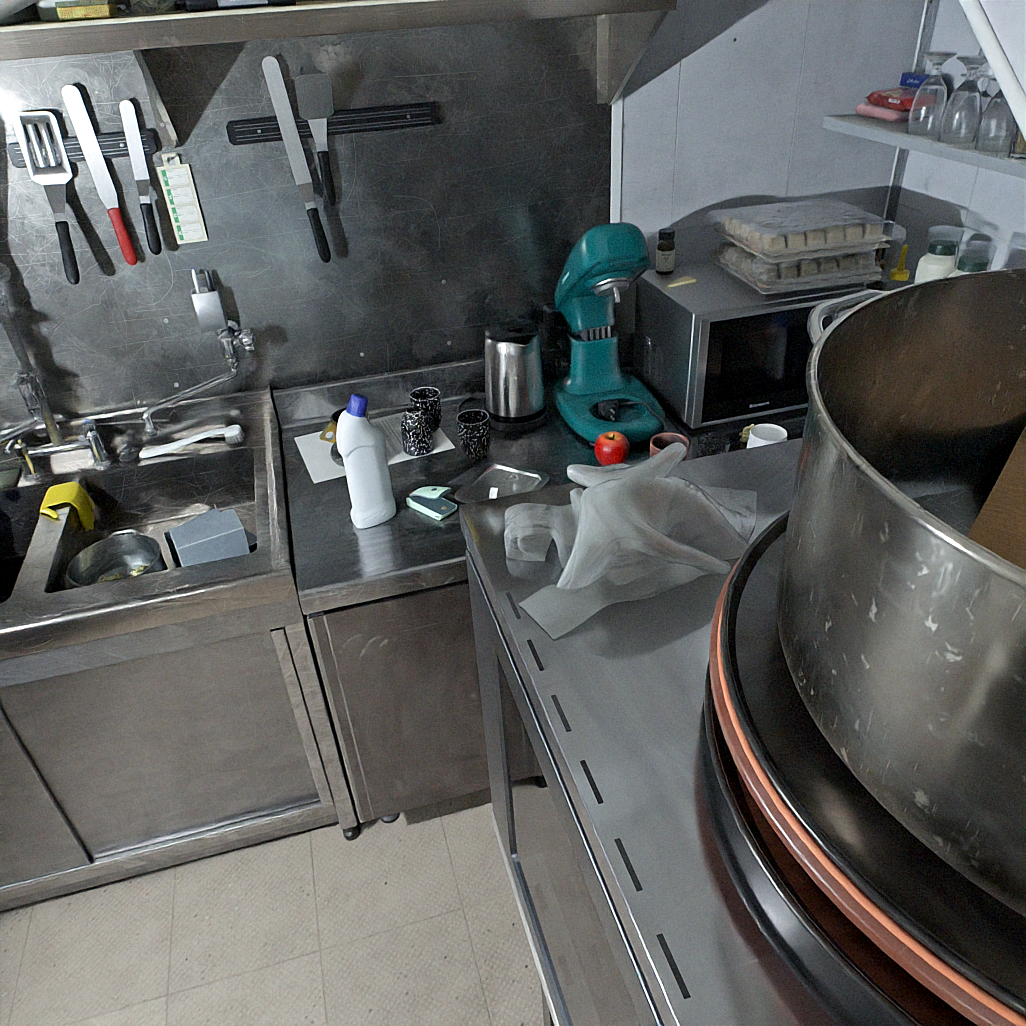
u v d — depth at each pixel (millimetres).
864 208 2221
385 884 1909
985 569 287
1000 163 1569
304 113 1686
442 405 2091
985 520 537
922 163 2083
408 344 2061
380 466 1593
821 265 1819
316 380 2043
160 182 1711
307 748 1786
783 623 456
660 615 634
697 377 1820
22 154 1599
